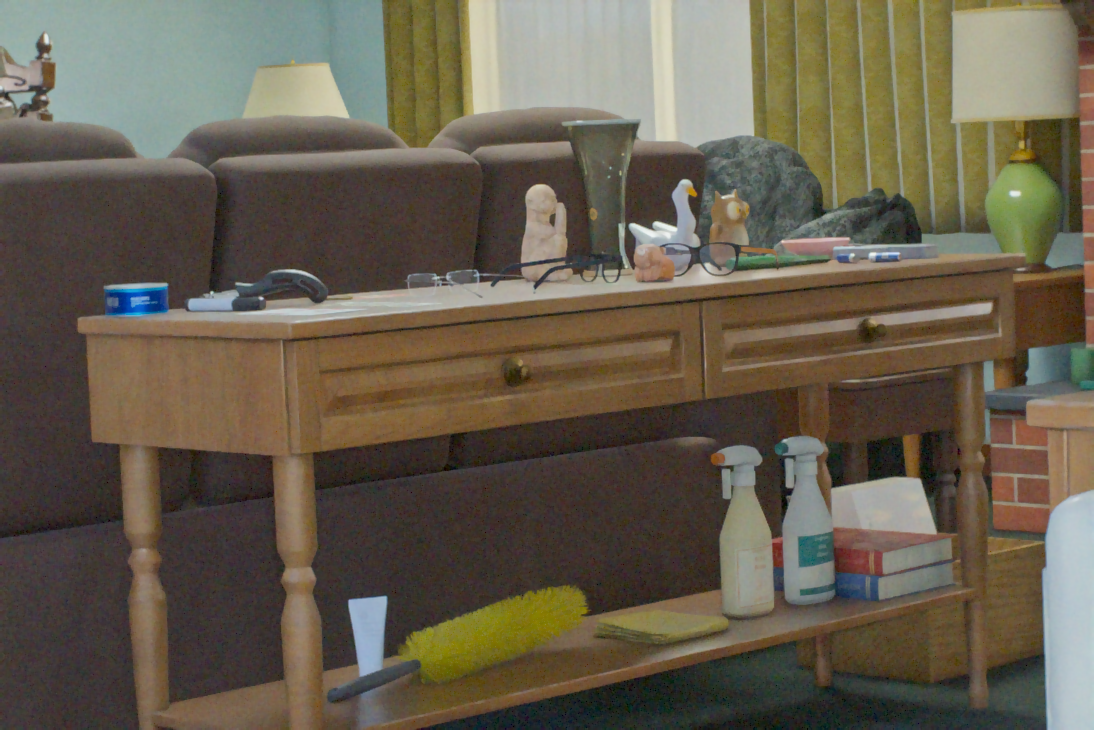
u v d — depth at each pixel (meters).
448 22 8.904
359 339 3.519
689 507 5.099
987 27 6.883
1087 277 6.799
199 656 4.321
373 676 3.829
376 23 9.284
